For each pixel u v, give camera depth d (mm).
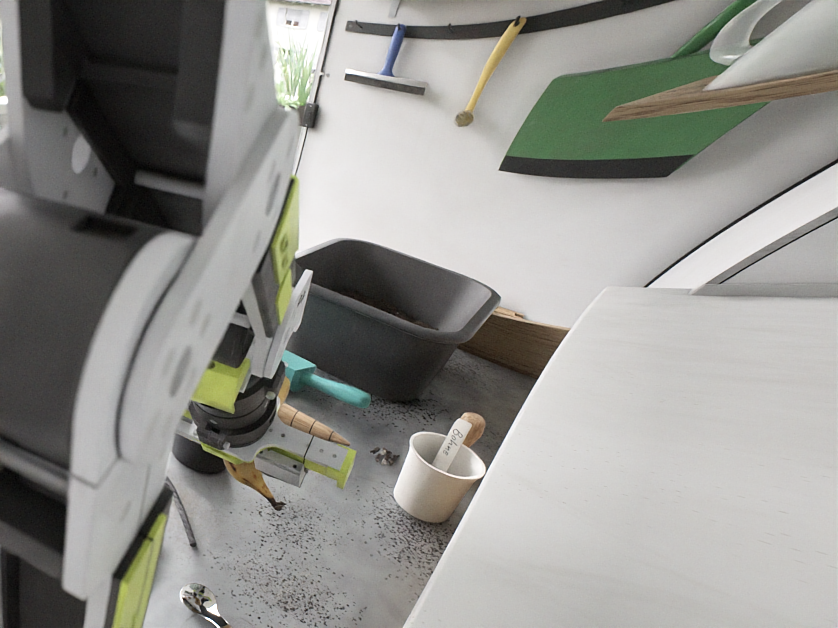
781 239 842
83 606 234
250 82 117
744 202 1416
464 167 1653
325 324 902
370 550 609
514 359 995
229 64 115
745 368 657
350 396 808
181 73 122
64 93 146
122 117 180
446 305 1026
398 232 1849
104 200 209
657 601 370
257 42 113
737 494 467
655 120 1399
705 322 777
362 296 1111
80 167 189
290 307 324
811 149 1382
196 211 240
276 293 243
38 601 251
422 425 826
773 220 1065
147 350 109
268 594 553
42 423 117
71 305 110
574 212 1522
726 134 1407
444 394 909
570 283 1561
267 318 251
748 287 856
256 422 434
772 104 1386
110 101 172
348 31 1779
